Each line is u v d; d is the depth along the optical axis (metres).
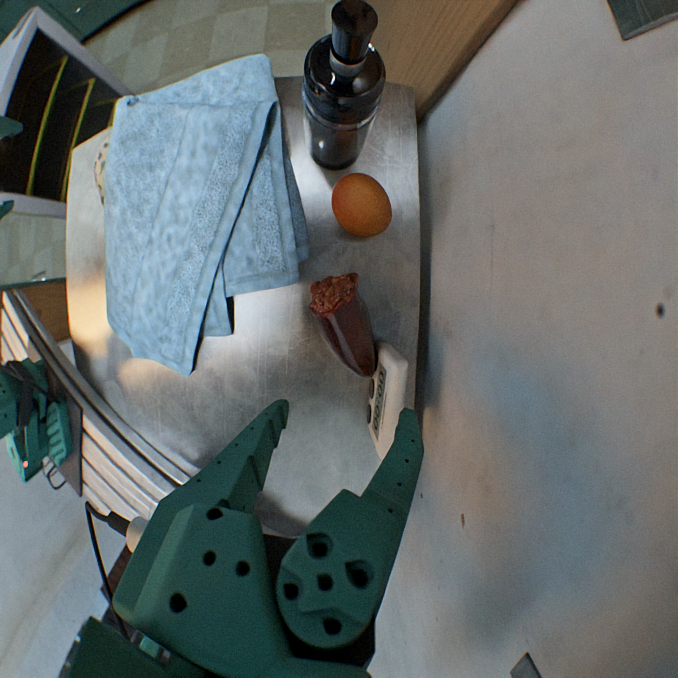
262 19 0.802
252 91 0.171
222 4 0.742
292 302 0.229
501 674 0.089
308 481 0.262
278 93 0.192
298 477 0.260
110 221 0.158
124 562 1.232
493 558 0.136
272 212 0.193
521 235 0.122
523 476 0.120
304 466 0.258
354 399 0.251
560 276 0.096
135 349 0.197
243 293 0.206
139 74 0.750
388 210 0.192
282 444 0.251
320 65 0.112
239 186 0.181
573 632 0.052
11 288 0.339
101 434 0.186
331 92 0.116
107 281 0.178
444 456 0.228
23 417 0.102
